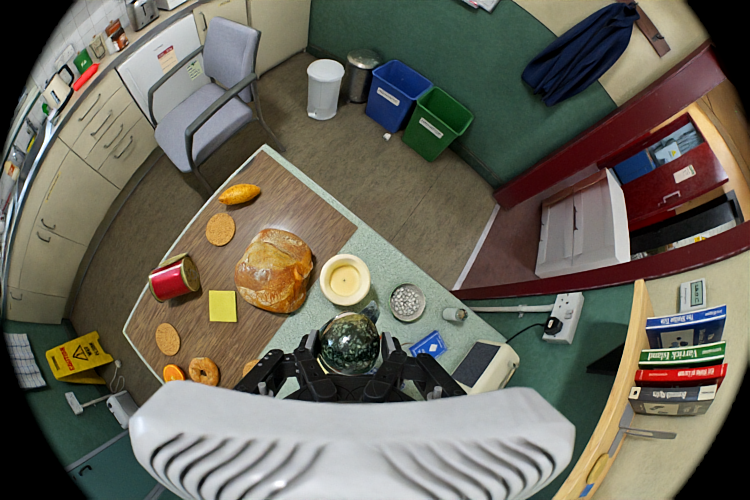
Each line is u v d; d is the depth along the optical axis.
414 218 1.531
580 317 0.475
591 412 0.271
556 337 0.483
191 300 0.483
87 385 0.470
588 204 1.356
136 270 0.980
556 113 0.991
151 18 0.401
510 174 1.579
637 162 2.360
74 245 0.605
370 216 1.459
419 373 0.158
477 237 1.627
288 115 1.481
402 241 1.474
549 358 0.488
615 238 1.034
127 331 0.390
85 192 0.597
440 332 0.635
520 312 0.711
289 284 0.485
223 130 0.874
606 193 1.186
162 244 1.076
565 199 1.628
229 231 0.544
